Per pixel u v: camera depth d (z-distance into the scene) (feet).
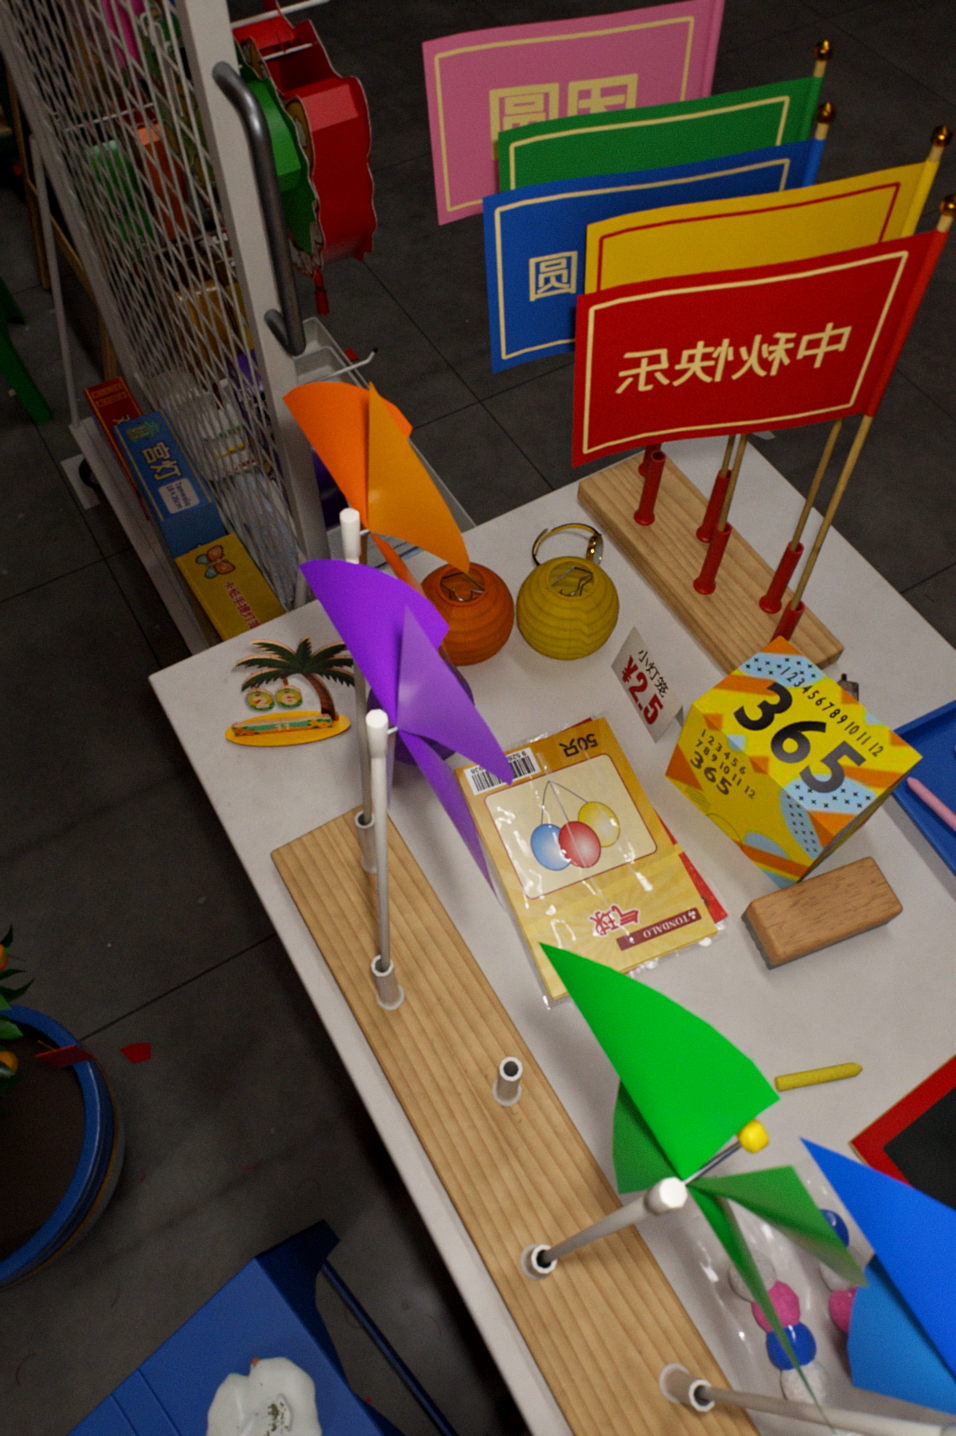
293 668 2.385
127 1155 4.350
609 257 1.724
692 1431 1.827
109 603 5.812
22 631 5.711
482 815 2.457
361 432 1.381
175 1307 4.069
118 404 5.463
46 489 6.242
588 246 1.699
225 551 4.462
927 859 2.460
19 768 5.278
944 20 9.096
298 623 2.799
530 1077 2.132
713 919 2.356
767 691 2.269
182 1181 4.300
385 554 1.413
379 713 1.206
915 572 5.958
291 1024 4.630
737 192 1.719
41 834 5.093
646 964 2.327
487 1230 1.987
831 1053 2.230
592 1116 2.161
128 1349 3.996
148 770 5.276
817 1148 0.979
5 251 7.391
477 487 6.271
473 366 6.813
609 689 2.698
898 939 2.360
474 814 2.458
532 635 2.616
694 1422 1.834
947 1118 2.146
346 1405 2.716
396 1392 3.931
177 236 3.126
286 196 2.711
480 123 2.073
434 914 2.309
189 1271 4.132
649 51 1.950
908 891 2.419
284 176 2.504
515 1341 1.956
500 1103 2.099
